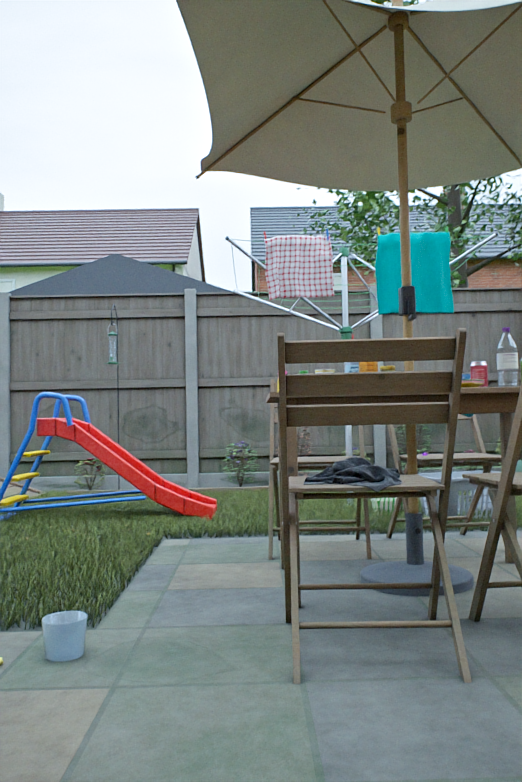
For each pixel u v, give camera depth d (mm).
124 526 3682
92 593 2382
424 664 1680
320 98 3015
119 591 2400
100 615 2091
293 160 3287
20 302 6123
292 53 2440
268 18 2220
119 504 4956
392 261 3864
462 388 2213
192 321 6091
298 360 1674
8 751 1275
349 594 2365
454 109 3078
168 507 4158
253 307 6157
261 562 2930
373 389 1706
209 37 2122
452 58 2735
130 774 1184
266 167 3363
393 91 2912
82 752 1268
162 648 1841
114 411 6090
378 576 2443
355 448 5857
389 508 4208
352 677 1606
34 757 1250
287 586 1979
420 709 1422
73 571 2717
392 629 1963
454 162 3278
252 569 2791
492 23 2481
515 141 3114
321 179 3325
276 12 2225
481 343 6179
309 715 1406
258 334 6147
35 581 2530
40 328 6115
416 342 1646
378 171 3256
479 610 1993
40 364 6099
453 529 3591
